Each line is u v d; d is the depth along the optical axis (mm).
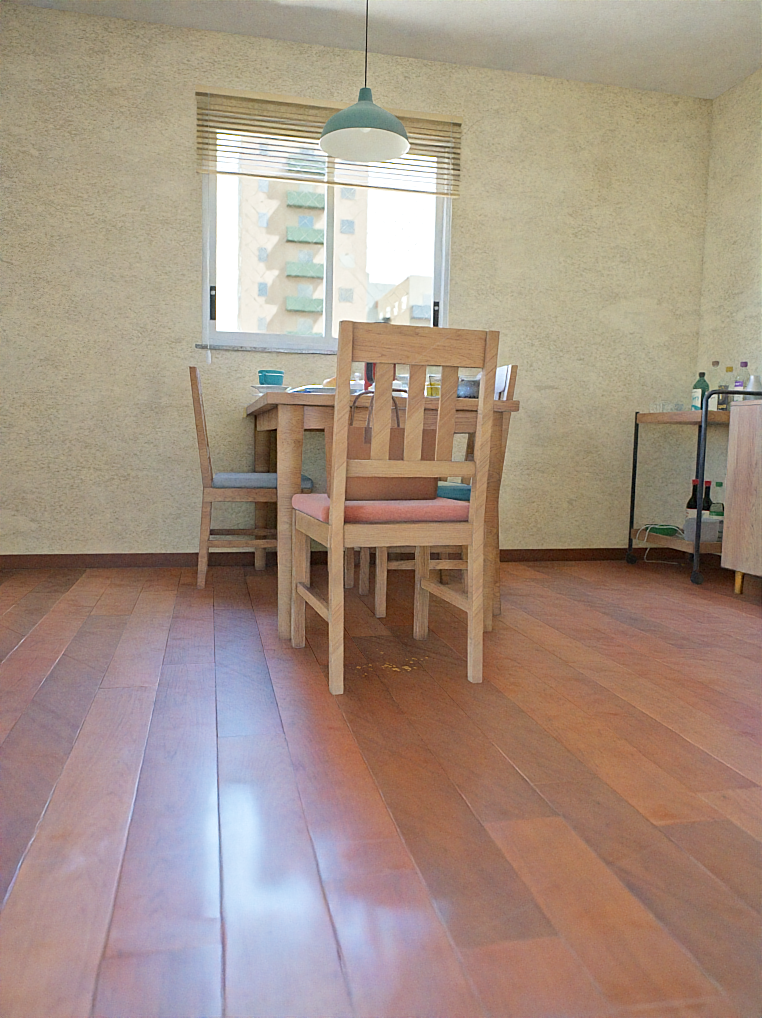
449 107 3706
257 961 912
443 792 1361
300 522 2173
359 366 3727
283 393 2258
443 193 3695
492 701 1844
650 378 4078
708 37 3402
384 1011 837
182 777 1399
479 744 1582
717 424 3847
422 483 2114
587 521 4074
